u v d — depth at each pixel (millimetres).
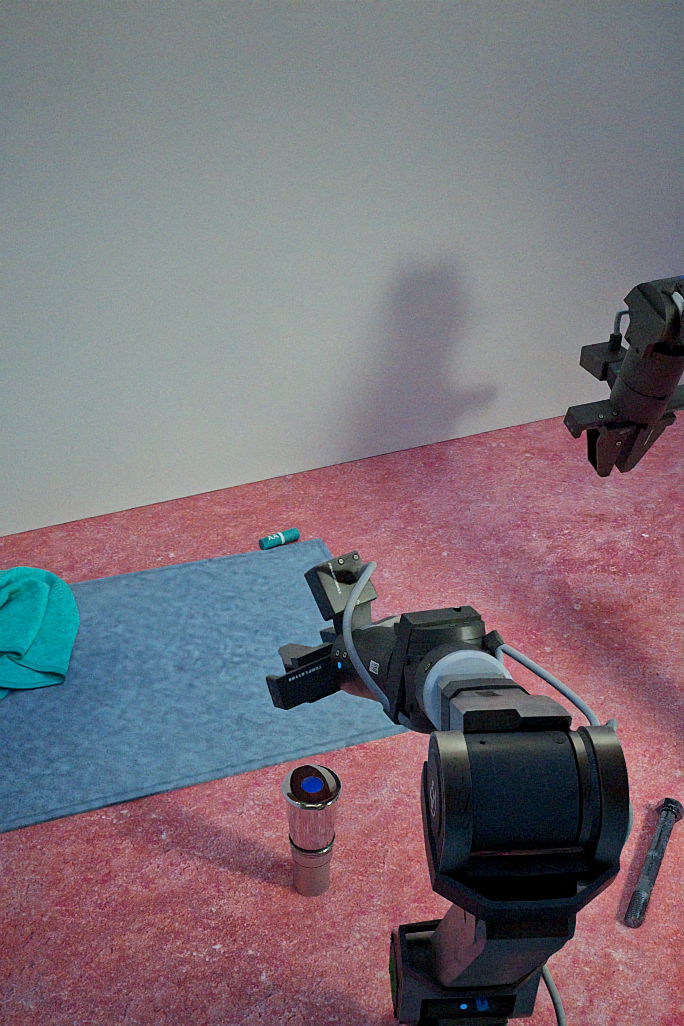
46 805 1136
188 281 1417
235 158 1363
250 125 1350
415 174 1464
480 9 1388
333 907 1053
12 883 1068
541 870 630
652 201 1627
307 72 1345
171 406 1493
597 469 1325
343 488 1594
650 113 1554
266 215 1413
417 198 1482
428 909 1053
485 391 1680
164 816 1133
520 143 1500
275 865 1089
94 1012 967
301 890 1061
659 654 1334
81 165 1298
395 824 1130
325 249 1467
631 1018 971
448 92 1426
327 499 1572
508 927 632
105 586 1409
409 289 1545
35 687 1264
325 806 990
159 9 1248
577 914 1051
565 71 1473
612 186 1588
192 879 1075
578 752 616
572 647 1341
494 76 1439
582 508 1566
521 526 1530
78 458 1479
